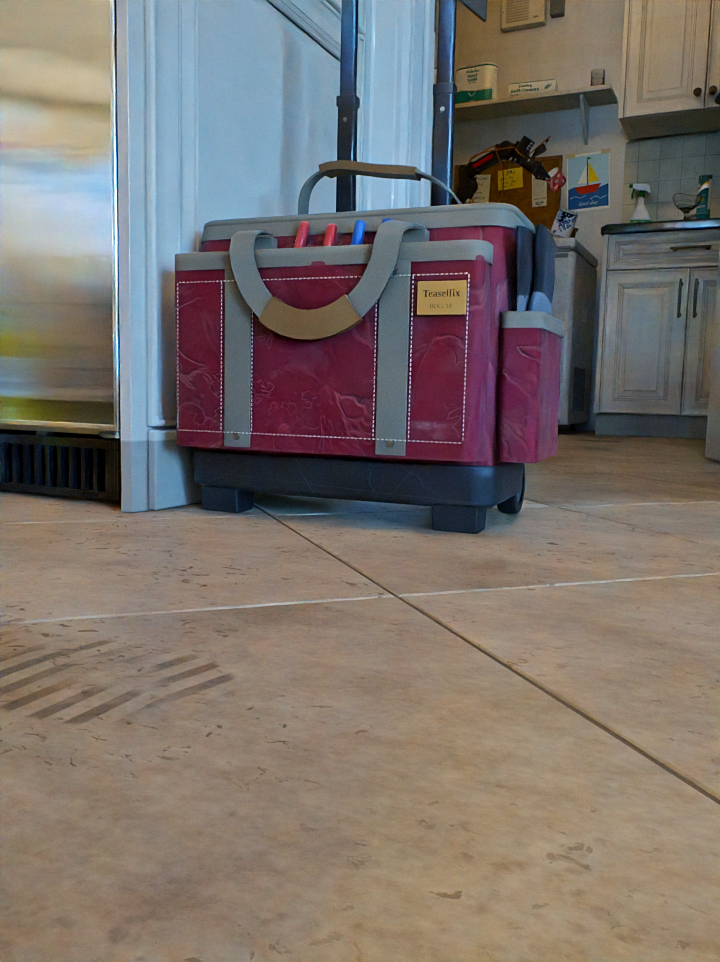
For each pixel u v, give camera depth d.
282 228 1.082
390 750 0.398
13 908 0.272
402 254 0.947
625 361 3.549
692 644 0.582
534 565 0.839
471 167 3.886
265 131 1.327
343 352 0.987
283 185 1.388
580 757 0.396
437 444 0.955
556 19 4.089
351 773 0.374
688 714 0.453
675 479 1.755
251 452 1.110
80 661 0.516
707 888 0.292
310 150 1.463
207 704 0.451
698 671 0.525
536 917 0.274
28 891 0.281
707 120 3.683
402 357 0.957
